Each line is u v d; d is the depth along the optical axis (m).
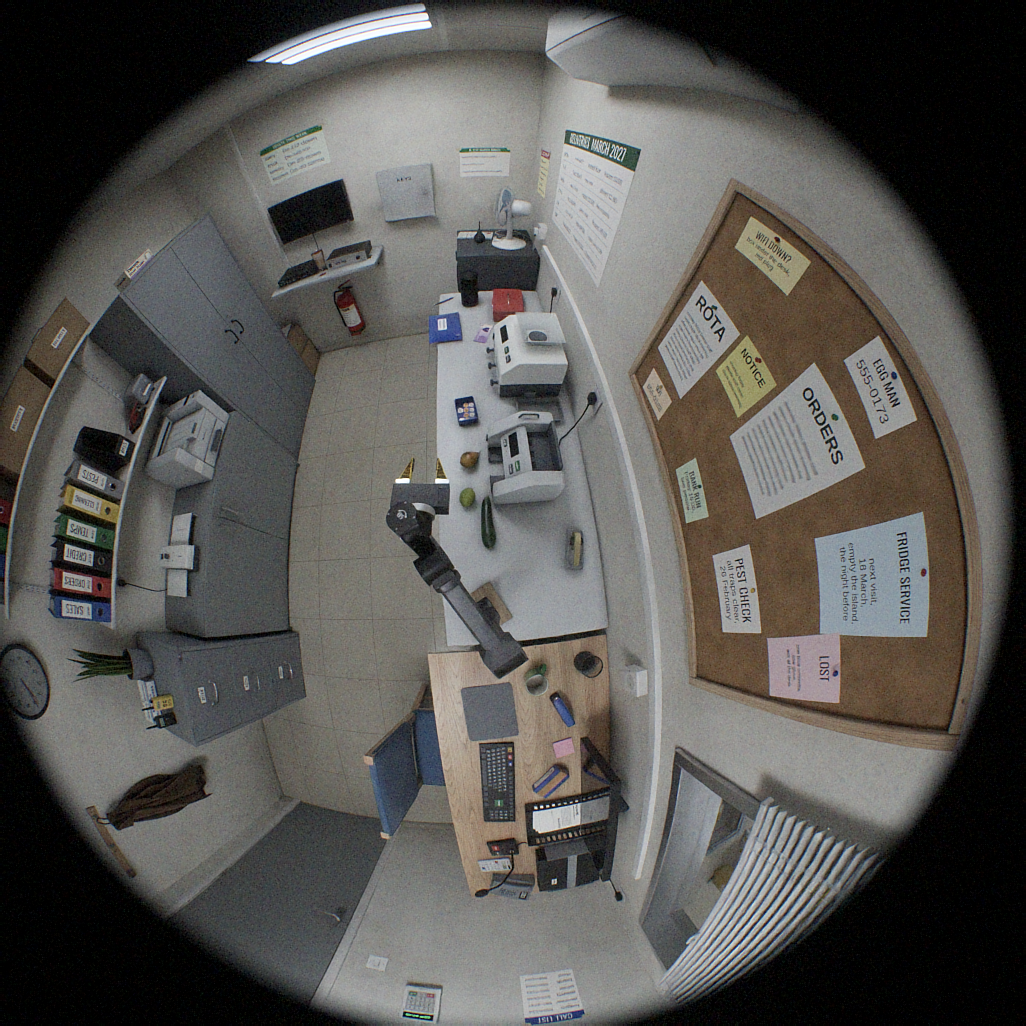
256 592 1.331
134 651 0.535
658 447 0.608
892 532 0.108
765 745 0.255
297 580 1.739
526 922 0.447
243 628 1.159
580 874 0.620
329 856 0.782
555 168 0.679
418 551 0.519
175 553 0.883
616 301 0.675
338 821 1.157
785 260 0.150
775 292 0.197
